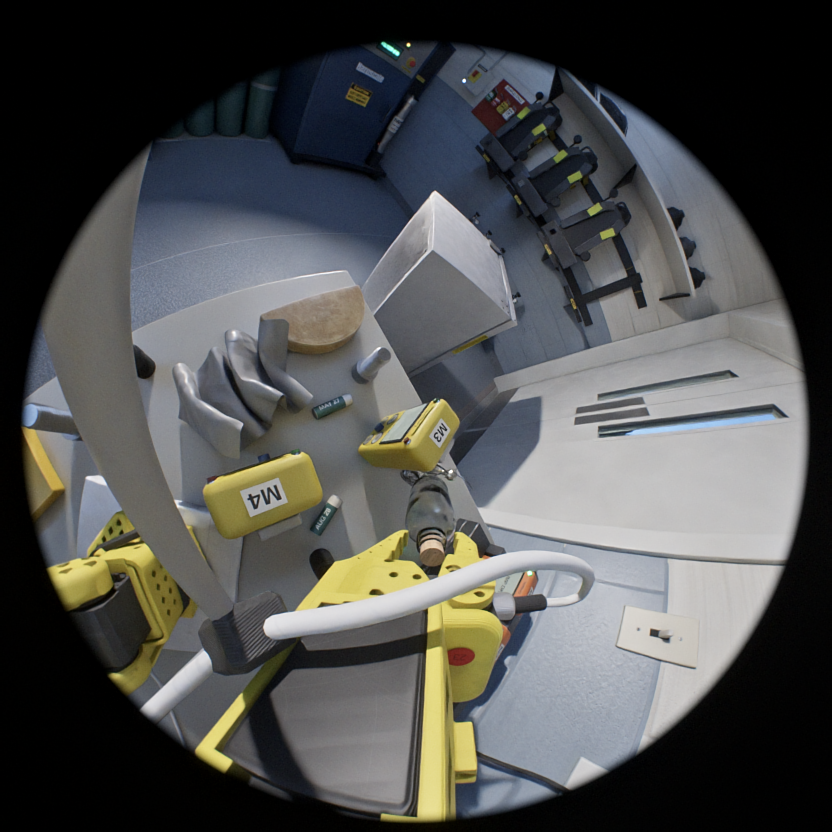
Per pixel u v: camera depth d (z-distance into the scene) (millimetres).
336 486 226
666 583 164
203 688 81
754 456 200
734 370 390
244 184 697
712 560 129
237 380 140
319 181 1053
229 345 138
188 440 137
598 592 229
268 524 92
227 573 129
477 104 592
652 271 761
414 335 840
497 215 1217
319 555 186
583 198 769
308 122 588
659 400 643
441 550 108
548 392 1462
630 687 92
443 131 878
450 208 558
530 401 1501
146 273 454
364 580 57
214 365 135
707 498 262
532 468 840
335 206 1147
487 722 138
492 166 829
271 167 790
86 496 60
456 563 69
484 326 736
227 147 538
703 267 496
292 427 203
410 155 1166
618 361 1195
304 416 212
